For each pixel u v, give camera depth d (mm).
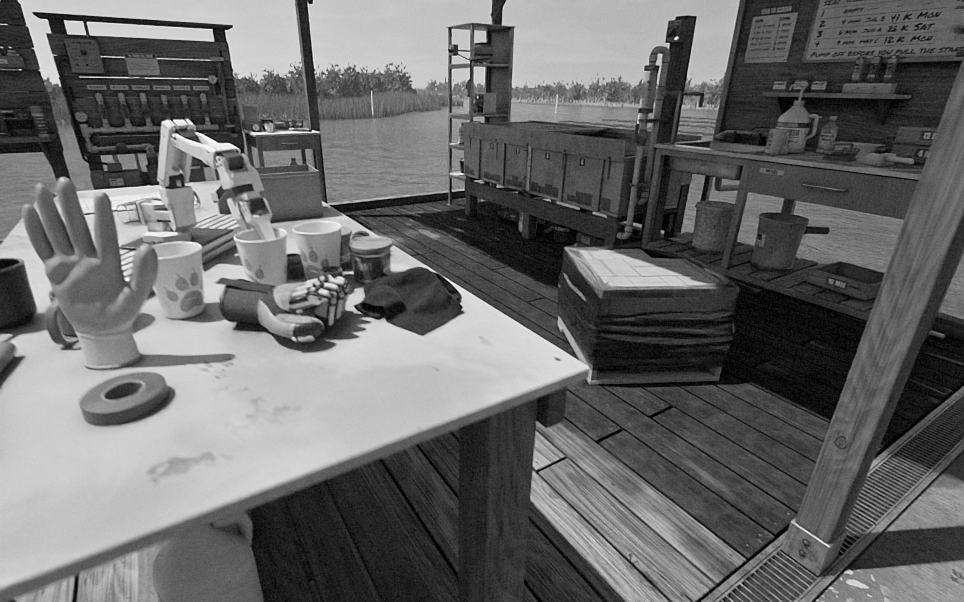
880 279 2536
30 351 701
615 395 2126
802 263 2925
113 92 3735
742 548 1417
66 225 594
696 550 1409
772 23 2925
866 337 1135
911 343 1071
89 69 3556
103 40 3607
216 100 4103
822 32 2720
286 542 1110
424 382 639
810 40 2775
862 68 2525
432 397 608
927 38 2371
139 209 1028
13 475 480
